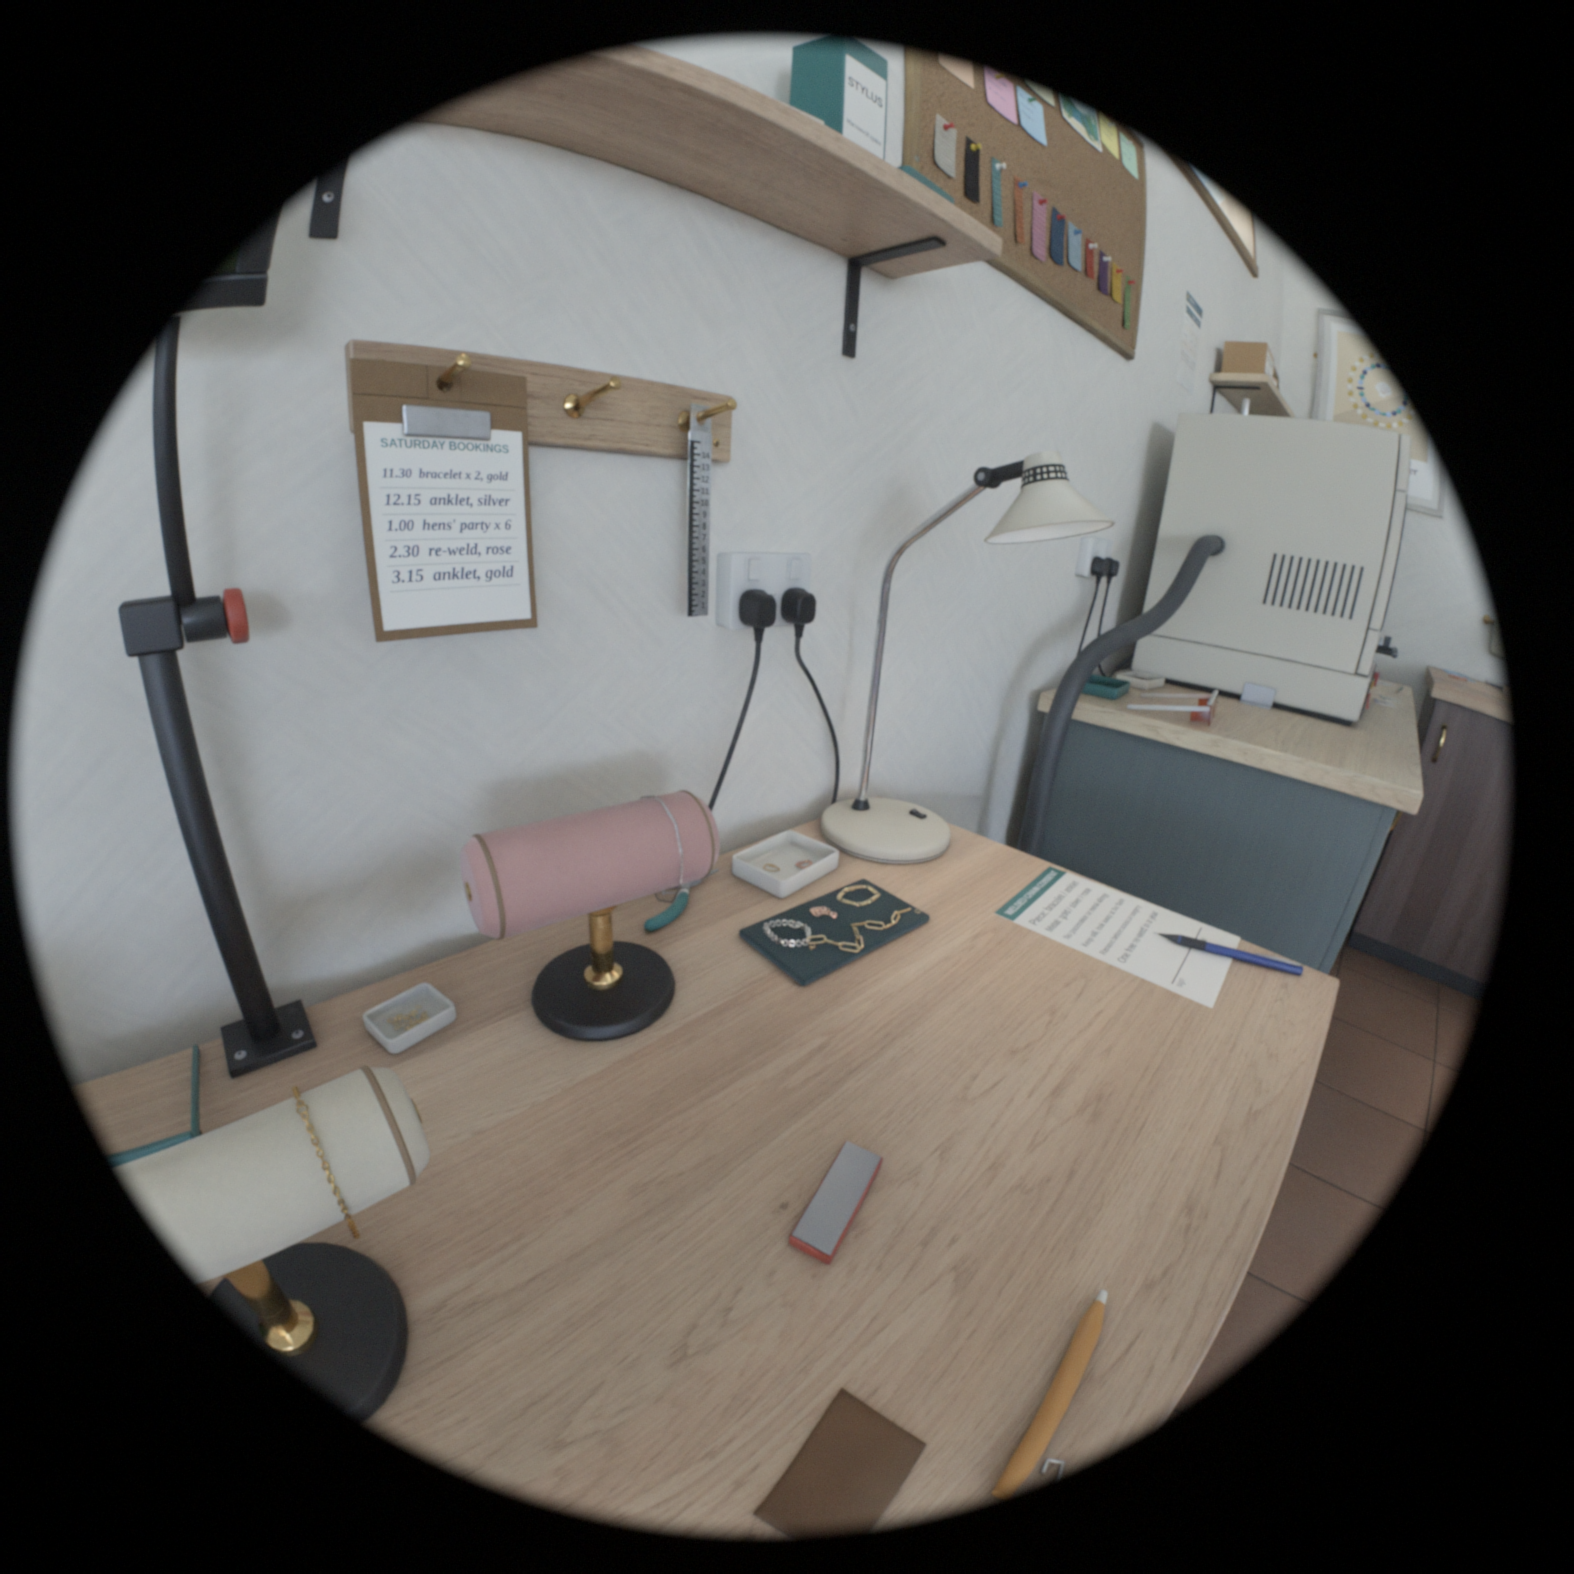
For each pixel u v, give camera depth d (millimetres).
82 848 364
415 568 430
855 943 582
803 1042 477
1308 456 1071
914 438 801
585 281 479
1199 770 1050
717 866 718
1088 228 916
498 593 475
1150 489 1401
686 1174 371
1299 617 1154
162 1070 393
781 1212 351
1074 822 1237
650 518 589
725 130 405
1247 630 1230
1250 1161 376
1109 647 1059
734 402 516
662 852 464
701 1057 459
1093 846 1219
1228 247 1421
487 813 568
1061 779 1238
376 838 508
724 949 578
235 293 272
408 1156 243
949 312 773
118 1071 406
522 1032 471
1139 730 1093
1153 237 1102
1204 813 1058
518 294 450
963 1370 271
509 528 465
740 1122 408
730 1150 388
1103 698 1197
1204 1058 466
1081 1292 305
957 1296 306
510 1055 449
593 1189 357
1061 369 994
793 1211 351
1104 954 592
